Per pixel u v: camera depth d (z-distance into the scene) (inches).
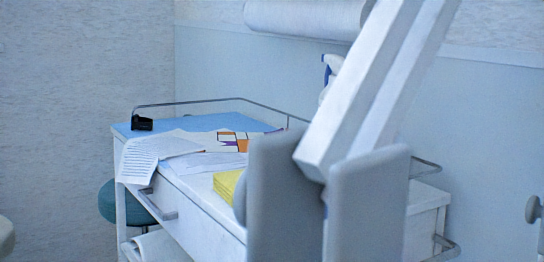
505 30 35.07
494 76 35.99
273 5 51.08
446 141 40.03
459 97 38.65
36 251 80.48
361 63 7.57
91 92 81.12
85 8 78.29
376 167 6.26
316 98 54.14
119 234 58.68
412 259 38.02
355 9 40.65
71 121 80.09
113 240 87.89
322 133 7.20
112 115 83.83
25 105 75.70
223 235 33.72
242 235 31.17
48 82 77.03
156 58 86.59
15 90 74.53
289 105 58.70
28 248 79.66
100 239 86.45
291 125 58.68
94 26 79.57
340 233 5.95
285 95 59.25
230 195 34.43
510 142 35.36
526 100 34.11
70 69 78.59
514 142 35.10
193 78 82.03
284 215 7.47
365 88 7.46
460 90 38.52
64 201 81.68
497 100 35.95
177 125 57.62
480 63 36.87
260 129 57.19
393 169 6.58
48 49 76.20
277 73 60.34
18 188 77.20
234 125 58.67
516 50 34.37
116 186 57.72
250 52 65.46
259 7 53.22
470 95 37.81
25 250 79.45
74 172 81.80
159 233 57.54
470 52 37.42
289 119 58.94
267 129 57.32
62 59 77.63
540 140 33.51
